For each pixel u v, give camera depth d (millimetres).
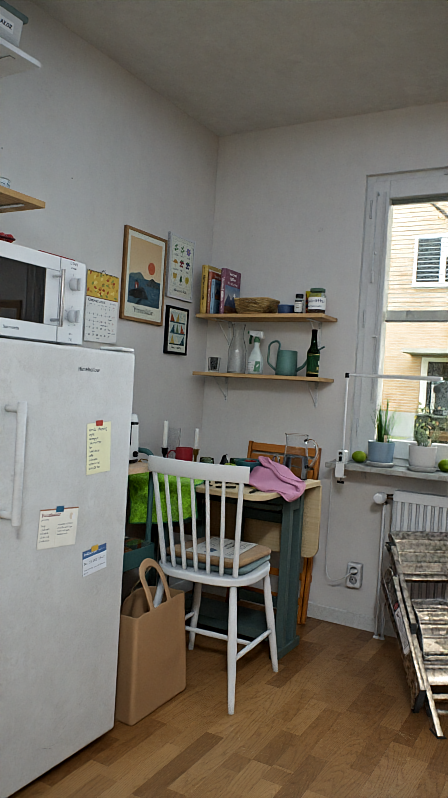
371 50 2637
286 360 3239
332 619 3270
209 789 1859
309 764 2012
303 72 2853
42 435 1730
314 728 2229
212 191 3614
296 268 3400
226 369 3593
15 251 1825
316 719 2291
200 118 3410
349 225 3265
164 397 3332
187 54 2756
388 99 3064
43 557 1760
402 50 2623
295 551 2893
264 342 3483
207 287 3439
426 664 2443
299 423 3379
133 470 2404
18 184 2432
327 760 2040
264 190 3496
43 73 2506
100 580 1972
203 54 2748
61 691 1852
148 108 3078
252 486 2642
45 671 1792
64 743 1876
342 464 3060
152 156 3126
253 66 2826
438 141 3061
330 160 3318
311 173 3367
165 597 2506
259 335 3339
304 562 3237
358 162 3247
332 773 1972
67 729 1884
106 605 2004
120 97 2901
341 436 3269
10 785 1705
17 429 1588
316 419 3334
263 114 3314
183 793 1833
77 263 2041
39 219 2532
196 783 1883
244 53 2720
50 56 2531
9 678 1680
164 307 3285
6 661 1668
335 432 3284
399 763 2047
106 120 2830
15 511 1590
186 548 2556
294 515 2898
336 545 3273
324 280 3324
